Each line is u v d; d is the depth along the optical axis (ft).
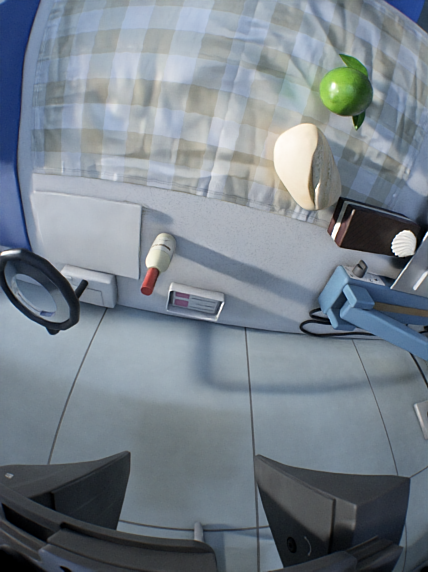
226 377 1.040
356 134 0.680
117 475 0.206
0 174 0.698
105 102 0.609
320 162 0.619
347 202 0.783
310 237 0.958
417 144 0.663
